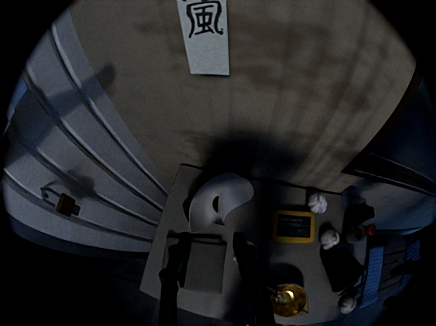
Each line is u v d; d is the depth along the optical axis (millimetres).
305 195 420
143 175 519
